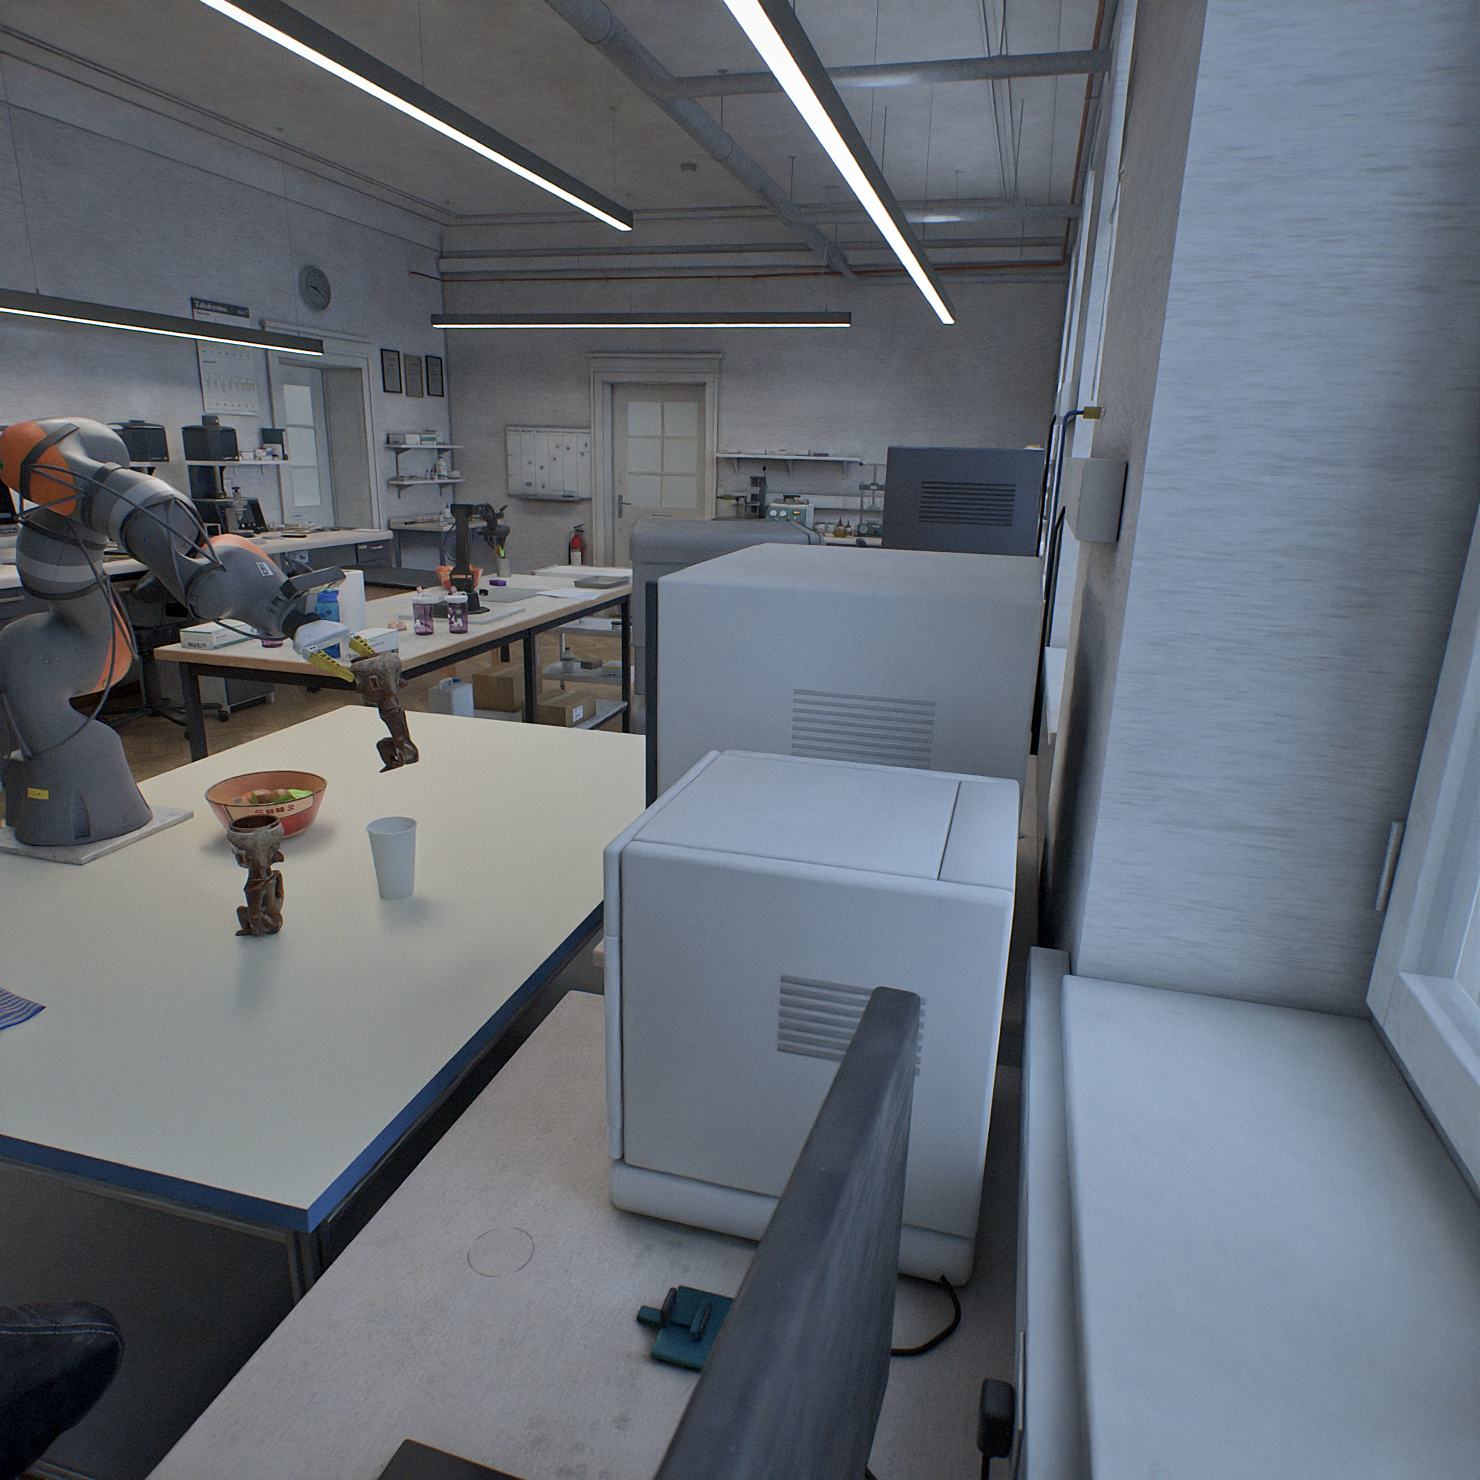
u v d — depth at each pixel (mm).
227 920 1742
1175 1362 701
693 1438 378
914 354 8156
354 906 1807
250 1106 1263
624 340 8749
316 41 3279
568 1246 1087
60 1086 1291
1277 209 964
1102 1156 905
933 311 8033
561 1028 1490
